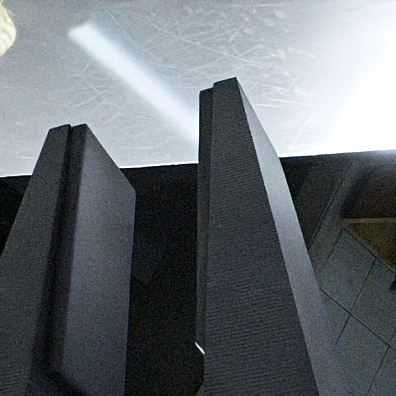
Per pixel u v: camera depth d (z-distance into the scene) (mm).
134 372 2459
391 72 247
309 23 245
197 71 299
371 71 251
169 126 347
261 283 89
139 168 3074
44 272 100
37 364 94
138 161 393
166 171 2981
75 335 99
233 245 93
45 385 95
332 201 2249
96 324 104
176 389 2286
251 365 84
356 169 2288
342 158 2313
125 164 404
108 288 109
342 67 256
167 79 314
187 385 2264
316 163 2381
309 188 2339
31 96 387
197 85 307
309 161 2430
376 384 2329
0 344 96
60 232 105
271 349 84
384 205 2151
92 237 108
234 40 271
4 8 326
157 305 2568
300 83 274
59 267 102
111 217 115
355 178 2302
